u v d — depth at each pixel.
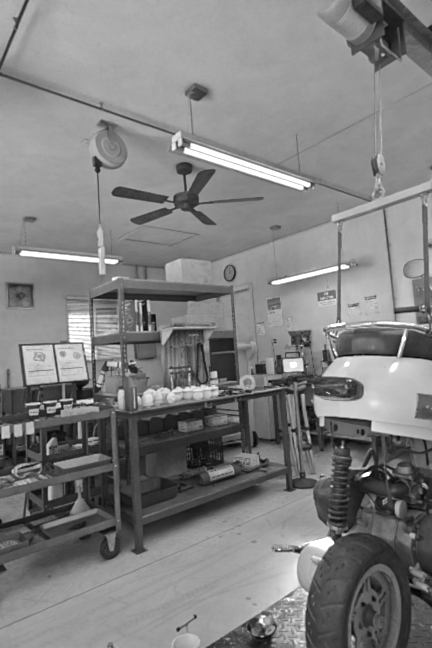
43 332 5.876
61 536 2.273
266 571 2.209
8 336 5.580
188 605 1.956
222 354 4.245
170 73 2.308
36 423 2.255
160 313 7.154
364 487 1.425
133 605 1.986
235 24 1.995
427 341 1.337
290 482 3.437
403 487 1.368
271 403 5.388
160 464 3.692
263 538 2.599
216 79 2.385
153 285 3.484
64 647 1.725
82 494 2.927
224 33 2.046
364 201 4.606
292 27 2.038
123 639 1.749
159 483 3.080
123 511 2.688
